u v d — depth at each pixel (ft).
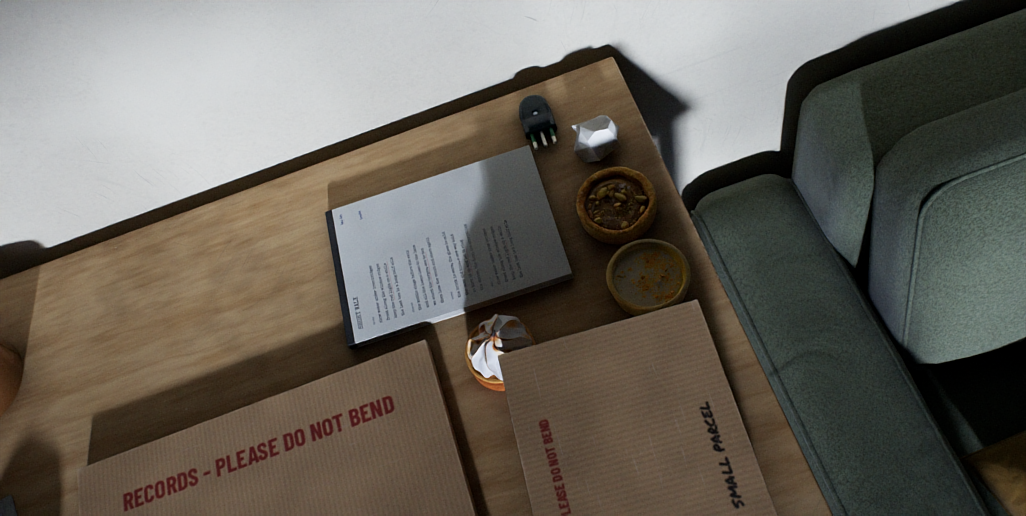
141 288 2.935
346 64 2.810
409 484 2.383
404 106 3.044
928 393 3.781
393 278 2.720
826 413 3.264
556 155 2.859
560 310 2.592
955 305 3.282
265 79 2.767
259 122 2.913
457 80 3.011
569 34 2.978
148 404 2.716
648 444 2.107
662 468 2.073
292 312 2.772
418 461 2.409
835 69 3.566
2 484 2.684
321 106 2.932
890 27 3.438
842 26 3.350
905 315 3.442
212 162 3.007
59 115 2.655
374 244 2.794
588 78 2.984
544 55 3.029
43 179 2.853
